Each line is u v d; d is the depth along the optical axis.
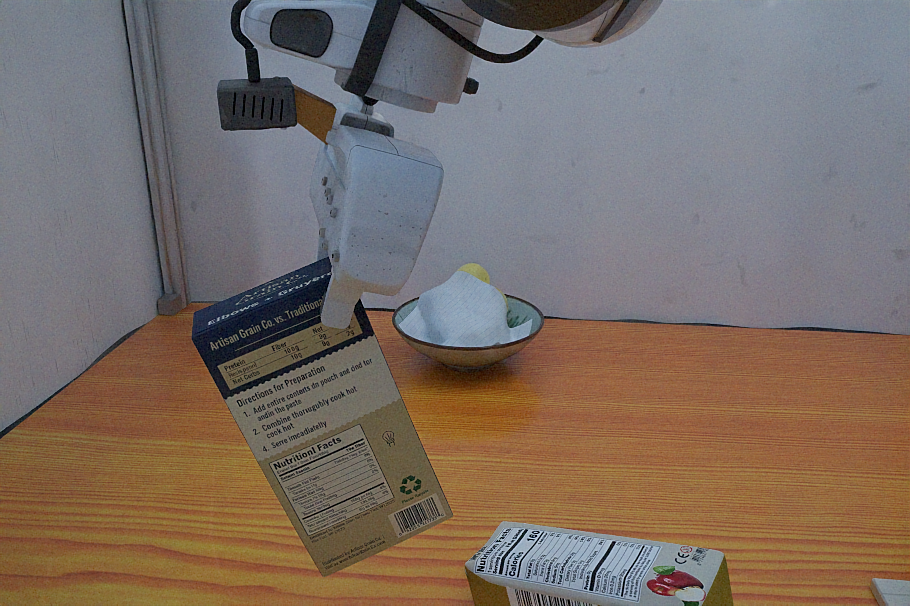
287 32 0.414
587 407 0.971
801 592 0.667
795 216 1.142
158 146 1.188
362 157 0.392
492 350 0.984
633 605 0.538
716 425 0.930
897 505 0.782
